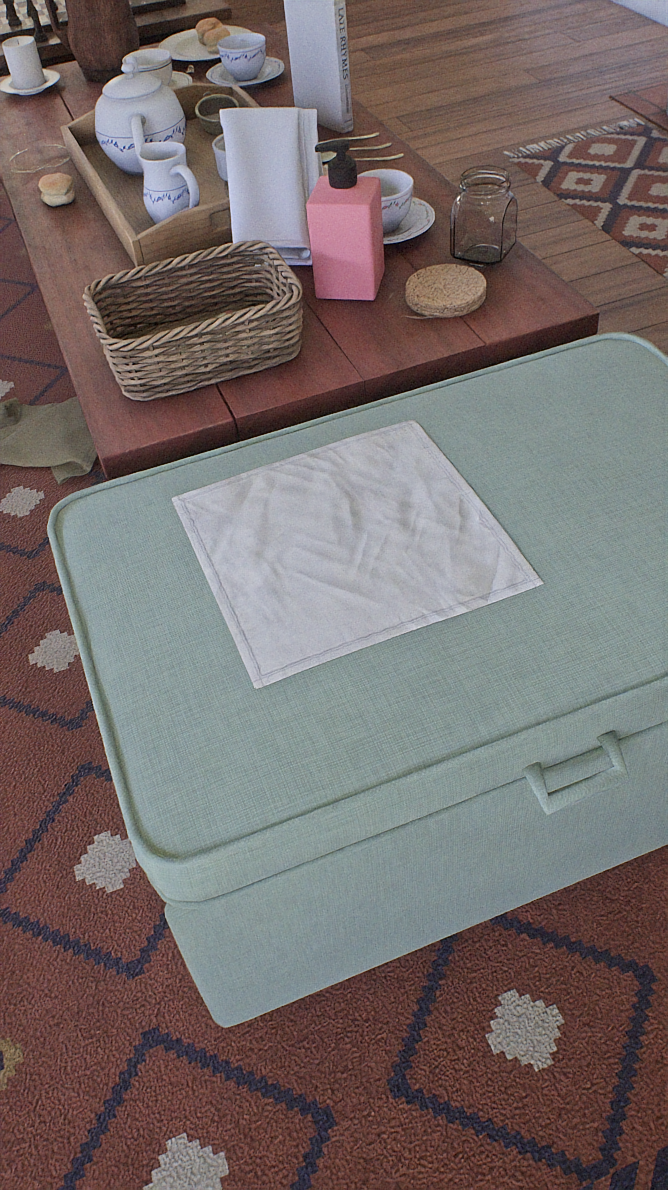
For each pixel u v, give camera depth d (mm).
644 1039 980
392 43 3044
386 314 1213
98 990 1060
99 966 1079
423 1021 1010
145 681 835
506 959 1046
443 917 950
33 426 1757
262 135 1310
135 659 853
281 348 1140
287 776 754
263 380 1137
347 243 1184
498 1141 928
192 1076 991
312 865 782
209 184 1493
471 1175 911
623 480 944
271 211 1273
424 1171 916
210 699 811
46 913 1127
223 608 873
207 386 1138
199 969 842
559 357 1118
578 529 902
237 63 1747
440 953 1057
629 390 1056
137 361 1084
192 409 1109
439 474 970
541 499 933
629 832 974
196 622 869
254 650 835
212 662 835
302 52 1577
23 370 1923
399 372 1130
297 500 957
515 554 887
